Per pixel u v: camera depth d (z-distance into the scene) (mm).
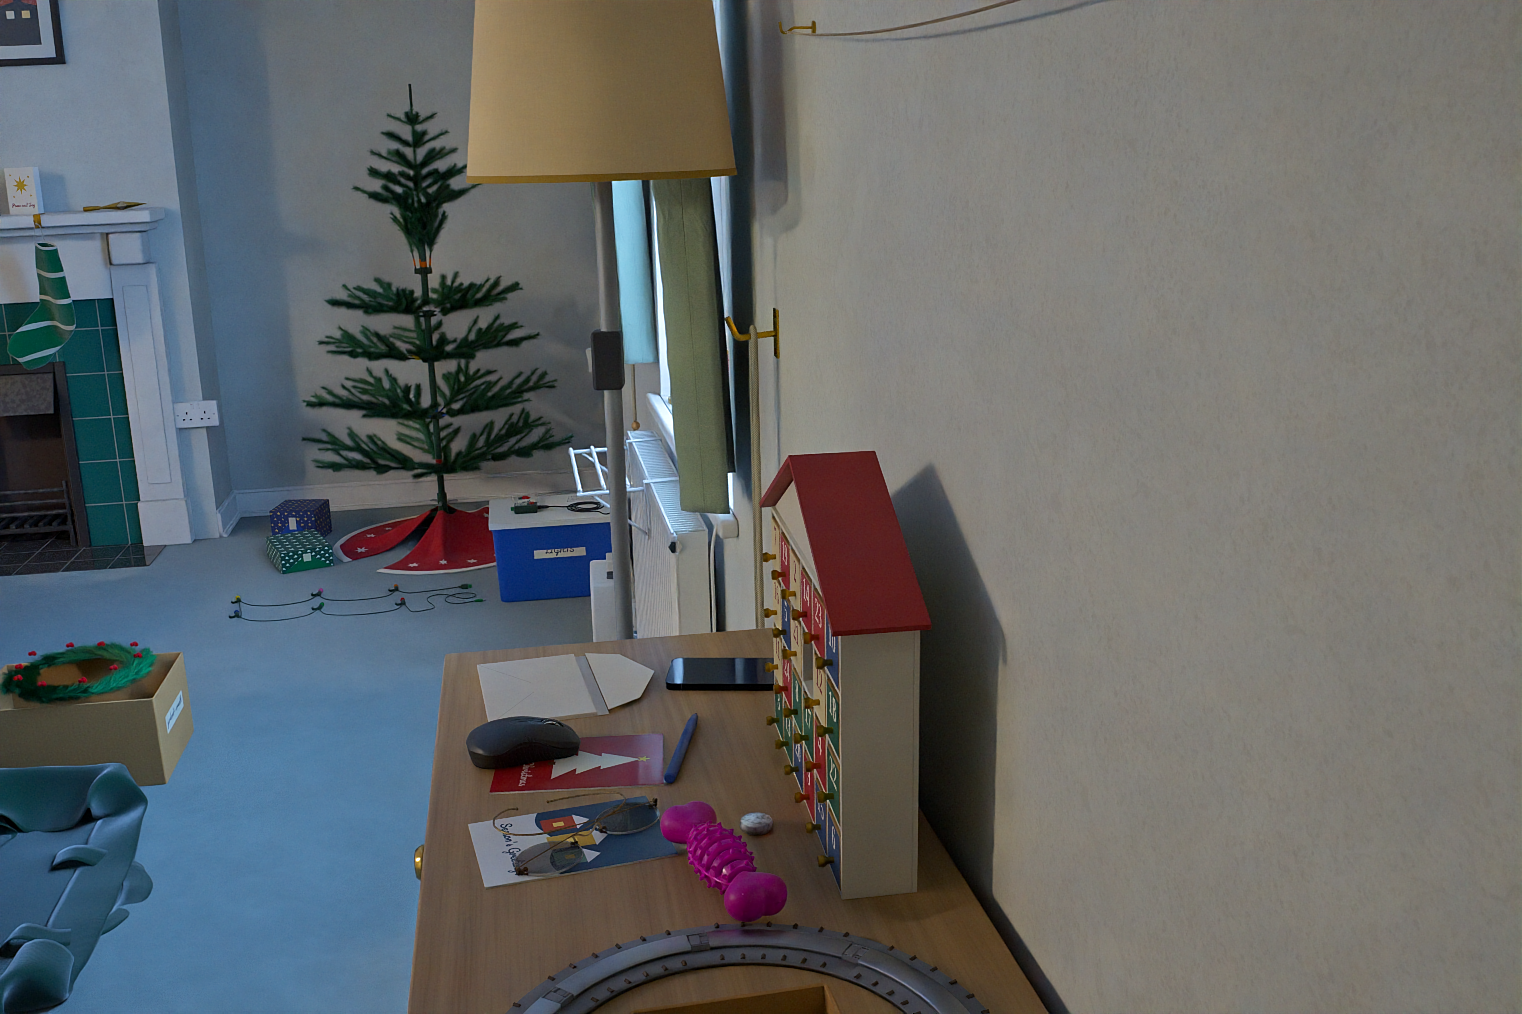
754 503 1756
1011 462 912
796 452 1630
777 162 1624
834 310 1387
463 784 1191
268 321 4984
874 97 1183
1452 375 469
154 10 4390
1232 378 619
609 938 955
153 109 4464
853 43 1240
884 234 1182
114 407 4666
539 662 1457
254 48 4746
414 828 2749
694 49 1487
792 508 1146
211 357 4907
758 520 1738
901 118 1107
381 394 4670
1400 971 519
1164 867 721
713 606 2158
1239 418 616
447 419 5189
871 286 1237
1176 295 667
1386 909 527
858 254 1276
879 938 948
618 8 1429
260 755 3092
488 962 929
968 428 996
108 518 4754
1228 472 629
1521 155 428
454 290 4745
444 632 3858
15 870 2596
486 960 931
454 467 4282
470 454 4753
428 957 936
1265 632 606
